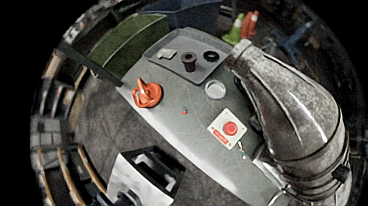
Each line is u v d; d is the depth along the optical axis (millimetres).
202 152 366
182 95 363
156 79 360
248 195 370
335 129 53
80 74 621
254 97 176
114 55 269
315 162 92
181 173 770
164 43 342
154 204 420
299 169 127
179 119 364
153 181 449
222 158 367
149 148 756
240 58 136
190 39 356
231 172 368
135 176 417
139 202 402
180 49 356
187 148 365
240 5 855
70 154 535
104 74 224
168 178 666
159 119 363
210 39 315
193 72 359
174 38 353
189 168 887
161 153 883
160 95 344
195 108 364
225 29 871
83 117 861
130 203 361
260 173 370
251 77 151
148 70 359
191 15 346
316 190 101
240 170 368
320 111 73
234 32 704
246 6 856
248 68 141
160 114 363
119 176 416
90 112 864
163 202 420
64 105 659
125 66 396
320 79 900
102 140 873
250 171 369
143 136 879
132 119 876
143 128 879
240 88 329
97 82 858
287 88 108
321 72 901
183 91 363
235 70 166
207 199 893
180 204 891
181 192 889
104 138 873
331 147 64
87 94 857
